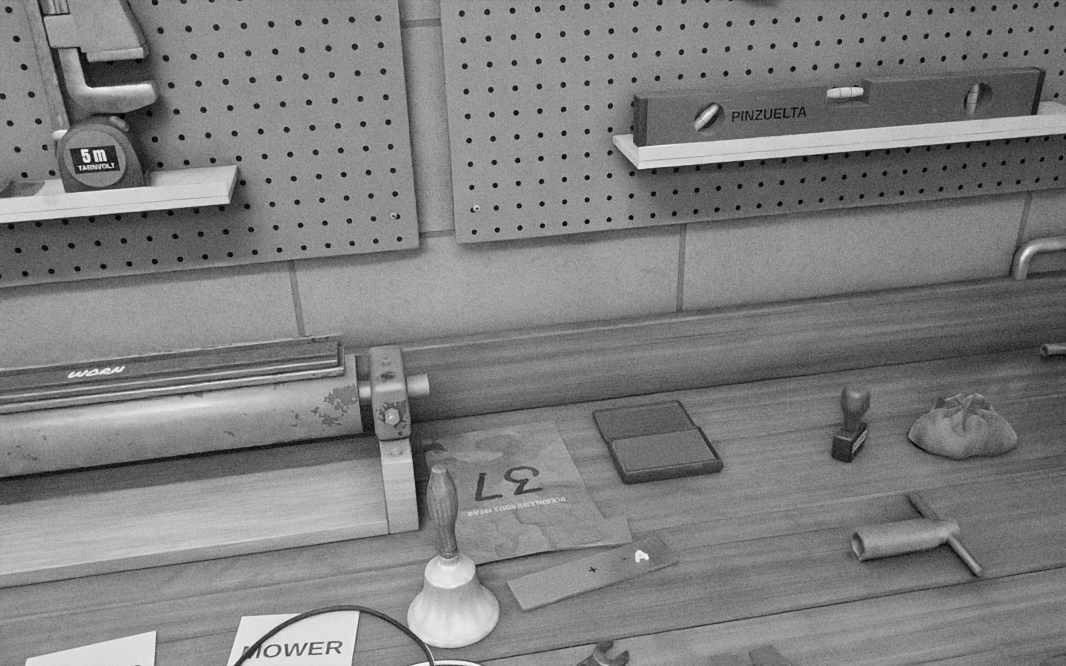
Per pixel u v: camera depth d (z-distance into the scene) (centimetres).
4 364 104.9
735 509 98.7
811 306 117.9
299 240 102.3
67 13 85.2
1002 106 103.7
